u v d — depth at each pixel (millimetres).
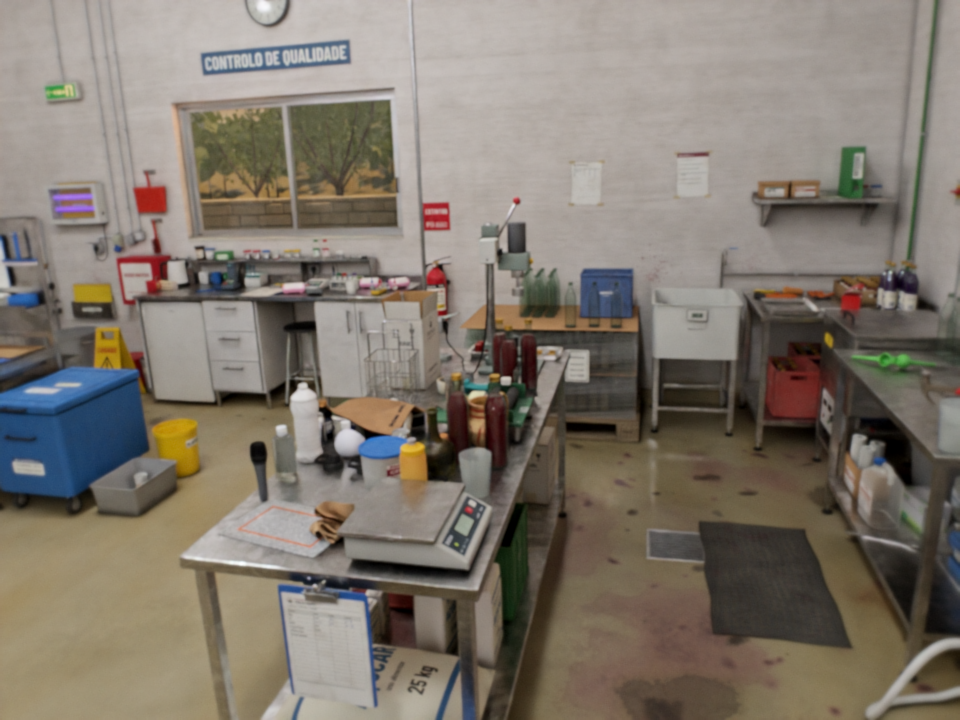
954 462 2200
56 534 3682
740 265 4972
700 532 3473
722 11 4587
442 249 5441
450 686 2057
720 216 4919
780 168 4751
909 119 4447
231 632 2855
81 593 3151
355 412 2469
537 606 2957
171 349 5552
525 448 2350
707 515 3645
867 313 3882
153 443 4890
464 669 1678
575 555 3327
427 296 3123
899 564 2790
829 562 3180
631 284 4721
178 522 3772
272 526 1889
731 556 3255
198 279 5915
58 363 4362
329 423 2481
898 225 4616
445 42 5038
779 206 4814
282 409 5489
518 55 4949
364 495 2058
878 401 2764
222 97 5530
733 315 4434
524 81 4985
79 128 5891
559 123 5005
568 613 2903
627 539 3448
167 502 4006
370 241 5558
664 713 2355
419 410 2469
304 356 5957
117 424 4134
